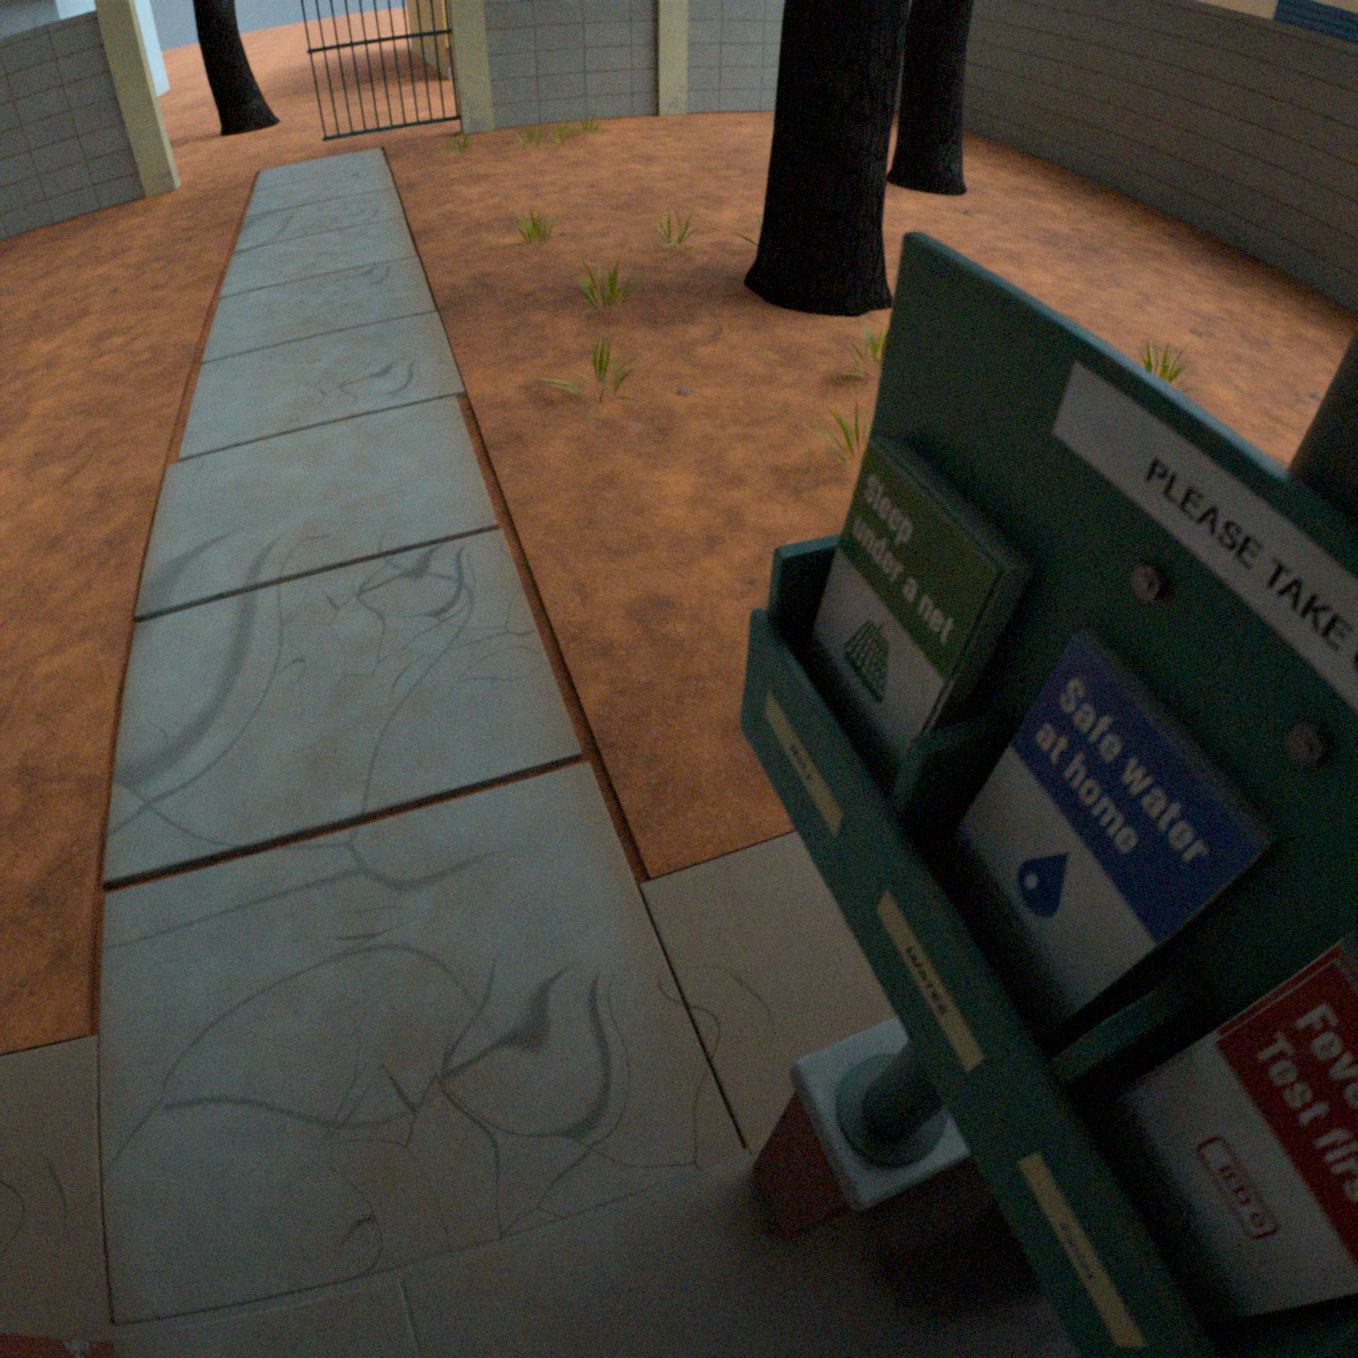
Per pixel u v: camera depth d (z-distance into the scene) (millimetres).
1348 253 4095
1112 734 263
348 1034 1282
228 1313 945
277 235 4379
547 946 1417
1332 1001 186
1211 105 4601
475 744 1730
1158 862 250
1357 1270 171
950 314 303
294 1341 929
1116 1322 243
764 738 483
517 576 2115
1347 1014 181
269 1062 1234
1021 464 290
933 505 325
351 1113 1188
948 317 304
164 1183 1068
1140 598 251
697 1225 1093
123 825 1544
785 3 2551
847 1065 741
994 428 299
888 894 367
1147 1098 258
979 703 359
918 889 337
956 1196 1114
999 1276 1023
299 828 1567
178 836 1536
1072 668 277
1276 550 195
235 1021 1278
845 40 2490
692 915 1466
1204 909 249
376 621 1991
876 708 395
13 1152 1055
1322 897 200
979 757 343
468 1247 1057
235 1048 1244
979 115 6834
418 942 1411
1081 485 263
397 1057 1260
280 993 1323
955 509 318
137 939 1368
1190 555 226
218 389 2916
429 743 1729
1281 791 210
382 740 1731
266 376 2974
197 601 2051
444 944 1411
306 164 5853
